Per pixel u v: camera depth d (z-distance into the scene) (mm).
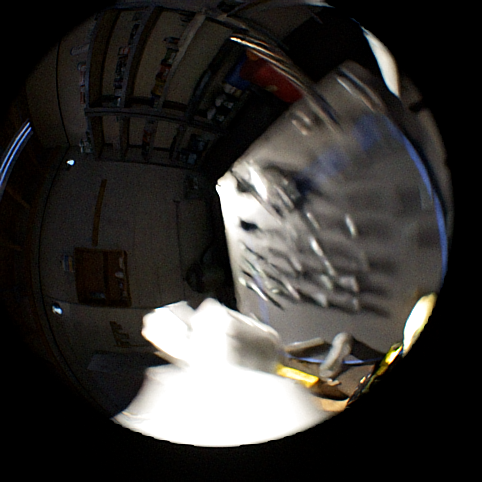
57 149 1017
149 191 1751
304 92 85
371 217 88
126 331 938
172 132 1779
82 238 1091
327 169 140
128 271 1274
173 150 1756
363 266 89
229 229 349
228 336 73
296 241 182
